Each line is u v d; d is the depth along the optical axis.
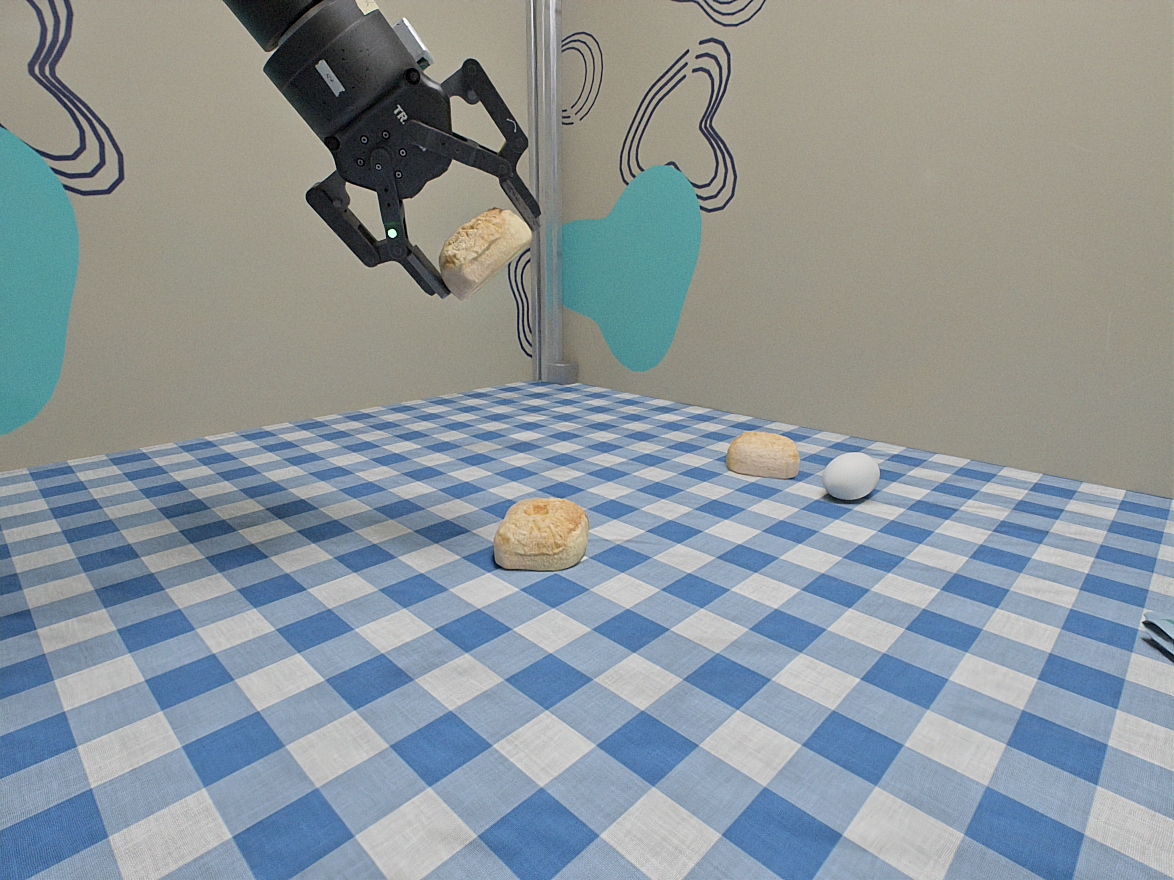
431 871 0.235
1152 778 0.279
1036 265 0.639
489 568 0.463
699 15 0.836
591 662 0.356
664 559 0.477
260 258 0.795
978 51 0.637
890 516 0.558
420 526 0.533
